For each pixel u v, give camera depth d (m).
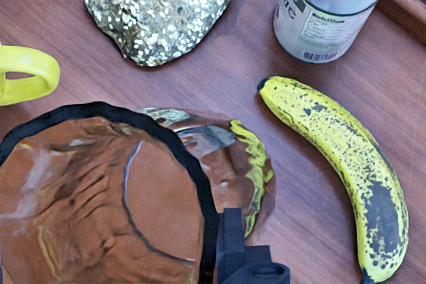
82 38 0.628
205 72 0.627
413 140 0.625
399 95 0.635
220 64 0.630
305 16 0.560
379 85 0.636
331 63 0.638
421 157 0.621
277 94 0.597
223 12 0.644
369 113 0.628
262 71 0.632
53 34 0.627
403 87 0.637
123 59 0.625
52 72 0.524
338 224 0.600
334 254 0.593
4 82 0.559
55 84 0.534
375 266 0.568
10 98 0.570
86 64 0.622
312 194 0.605
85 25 0.631
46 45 0.624
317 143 0.593
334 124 0.585
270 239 0.592
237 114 0.619
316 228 0.598
